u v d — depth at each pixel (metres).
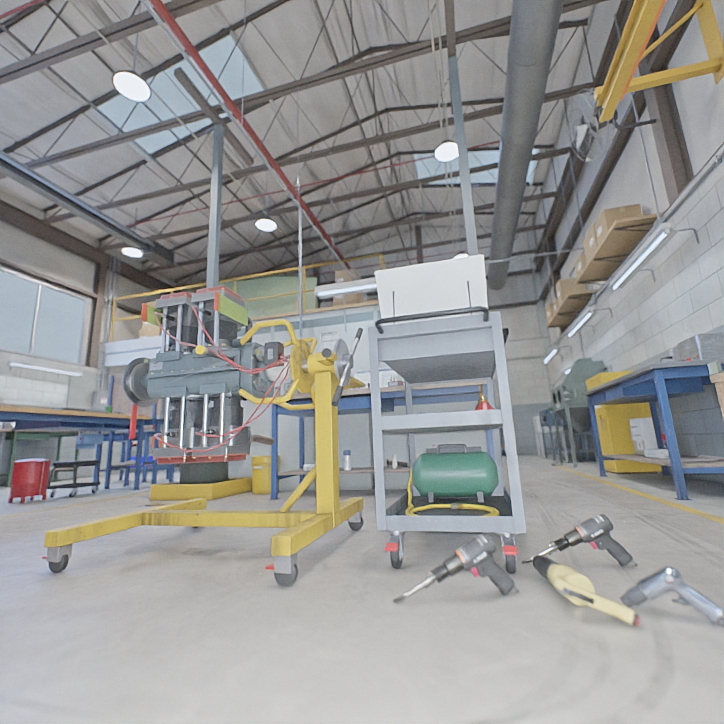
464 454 1.963
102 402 8.080
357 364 4.050
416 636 0.898
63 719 0.666
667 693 0.667
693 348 2.759
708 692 0.665
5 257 6.846
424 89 6.633
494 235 7.601
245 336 1.780
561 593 1.061
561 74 5.943
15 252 7.009
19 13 4.694
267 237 9.934
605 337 5.402
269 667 0.797
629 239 4.310
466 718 0.628
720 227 2.866
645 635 0.859
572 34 5.243
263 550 1.703
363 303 4.141
